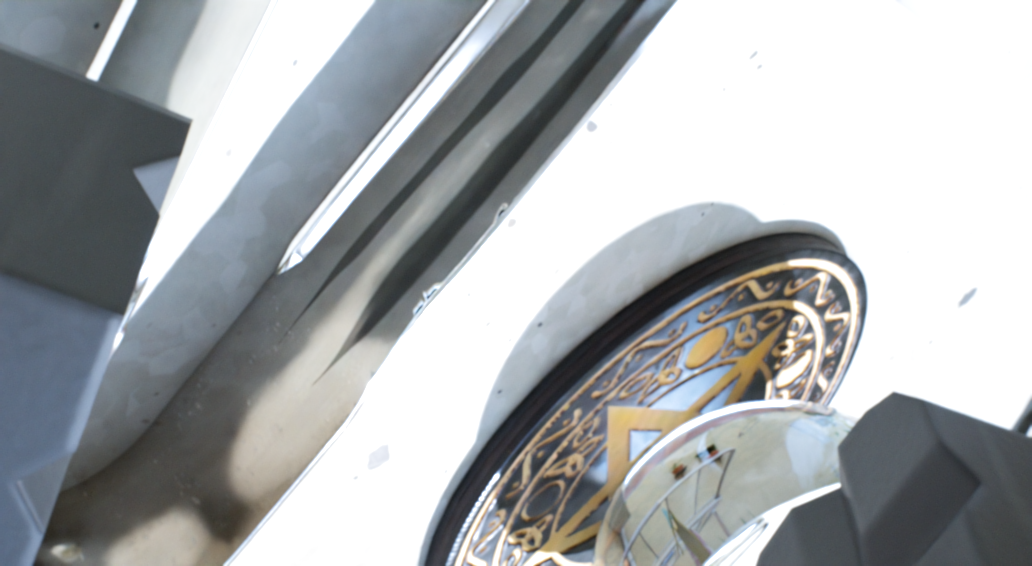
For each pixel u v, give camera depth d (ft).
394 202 0.523
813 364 0.875
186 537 0.534
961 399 1.151
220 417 0.541
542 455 0.737
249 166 0.499
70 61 0.425
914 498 0.228
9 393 0.174
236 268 0.529
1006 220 0.960
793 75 0.676
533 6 0.513
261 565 0.672
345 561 0.717
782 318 0.805
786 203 0.754
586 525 0.825
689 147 0.662
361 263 0.524
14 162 0.181
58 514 0.542
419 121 0.524
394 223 0.521
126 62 0.416
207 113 0.394
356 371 0.514
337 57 0.491
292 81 0.485
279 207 0.522
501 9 0.514
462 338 0.650
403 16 0.497
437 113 0.522
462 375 0.671
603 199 0.647
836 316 0.854
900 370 1.021
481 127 0.513
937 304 0.982
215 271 0.523
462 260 0.498
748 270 0.742
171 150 0.198
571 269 0.668
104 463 0.555
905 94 0.757
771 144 0.705
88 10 0.417
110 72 0.421
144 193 0.188
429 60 0.519
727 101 0.656
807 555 0.250
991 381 1.169
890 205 0.834
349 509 0.687
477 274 0.625
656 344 0.737
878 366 0.989
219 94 0.391
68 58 0.424
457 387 0.675
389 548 0.736
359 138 0.524
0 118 0.187
